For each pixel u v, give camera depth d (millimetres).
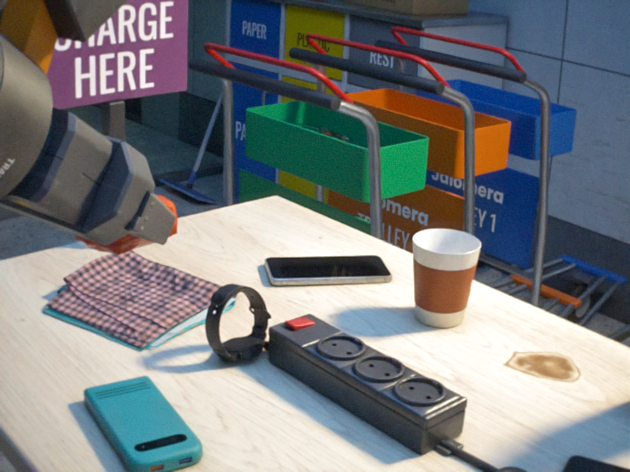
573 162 3202
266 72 3677
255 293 907
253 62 3729
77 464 720
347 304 1045
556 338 982
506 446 779
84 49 1051
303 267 1115
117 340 930
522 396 862
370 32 3183
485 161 2131
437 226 2176
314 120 2258
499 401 852
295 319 905
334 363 832
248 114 2142
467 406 842
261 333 928
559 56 3145
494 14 3280
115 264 1057
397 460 755
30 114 406
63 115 441
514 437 793
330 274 1100
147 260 1069
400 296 1072
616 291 3170
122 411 774
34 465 713
